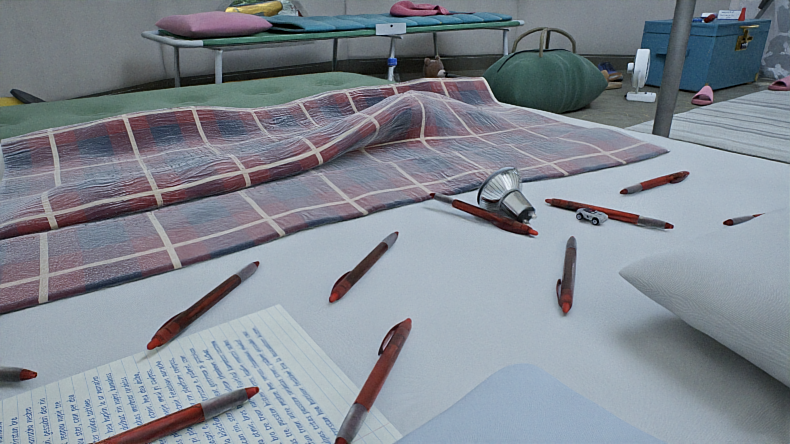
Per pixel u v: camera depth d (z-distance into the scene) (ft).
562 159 2.521
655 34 7.926
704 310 1.123
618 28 9.582
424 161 2.524
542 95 6.125
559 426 0.711
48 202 1.927
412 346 1.271
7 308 1.410
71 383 1.157
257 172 2.265
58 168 2.484
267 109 3.246
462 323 1.353
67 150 2.603
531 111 3.467
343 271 1.608
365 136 2.554
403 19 6.854
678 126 5.837
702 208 2.036
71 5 6.117
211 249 1.716
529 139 2.928
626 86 8.285
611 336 1.303
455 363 1.214
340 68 9.462
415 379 1.163
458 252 1.712
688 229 1.866
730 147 5.051
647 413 1.063
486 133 3.005
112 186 2.030
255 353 1.246
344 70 9.532
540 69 6.065
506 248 1.732
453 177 2.311
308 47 8.908
